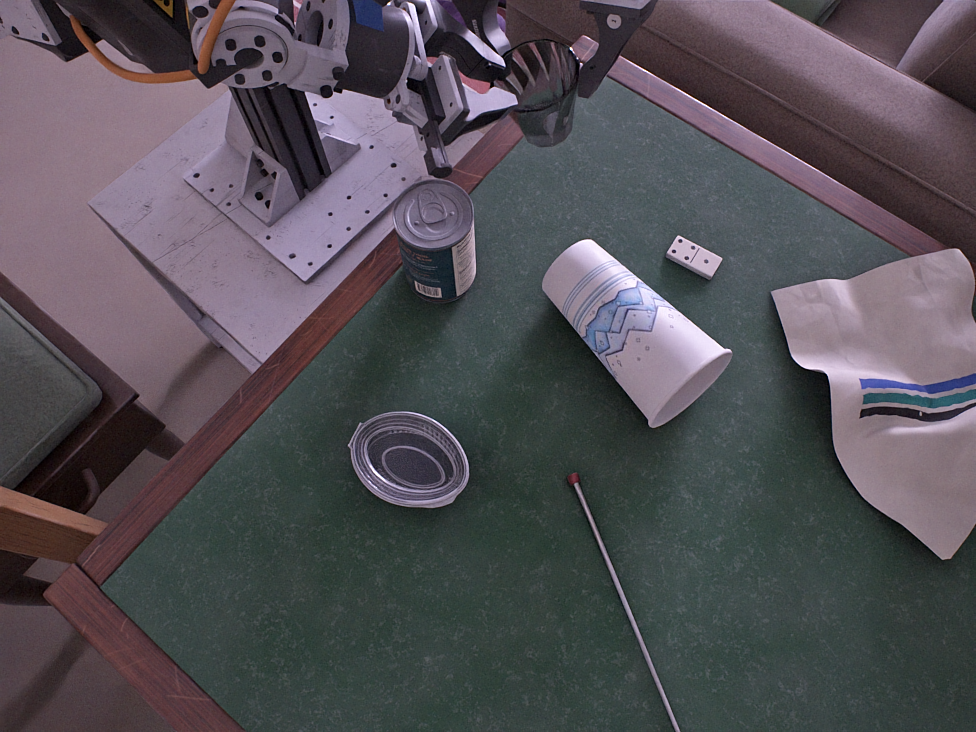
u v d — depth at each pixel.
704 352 0.565
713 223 0.706
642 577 0.584
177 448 1.094
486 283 0.682
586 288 0.608
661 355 0.569
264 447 0.625
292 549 0.593
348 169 0.992
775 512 0.603
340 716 0.548
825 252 0.694
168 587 0.582
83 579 0.584
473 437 0.628
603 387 0.644
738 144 0.740
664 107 0.758
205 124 1.034
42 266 1.490
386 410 0.637
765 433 0.628
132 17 0.408
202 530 0.599
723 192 0.719
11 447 0.837
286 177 0.919
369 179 0.986
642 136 0.744
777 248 0.695
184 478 0.615
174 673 0.558
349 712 0.549
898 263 0.660
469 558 0.590
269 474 0.616
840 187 0.721
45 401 0.858
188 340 1.427
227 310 0.926
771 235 0.701
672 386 0.561
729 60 0.886
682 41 0.904
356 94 1.053
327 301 0.676
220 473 0.617
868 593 0.579
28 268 1.488
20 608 1.242
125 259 1.495
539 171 0.729
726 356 0.601
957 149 0.824
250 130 0.893
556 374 0.649
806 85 0.862
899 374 0.639
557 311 0.671
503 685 0.555
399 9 0.446
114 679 1.200
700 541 0.595
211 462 0.620
